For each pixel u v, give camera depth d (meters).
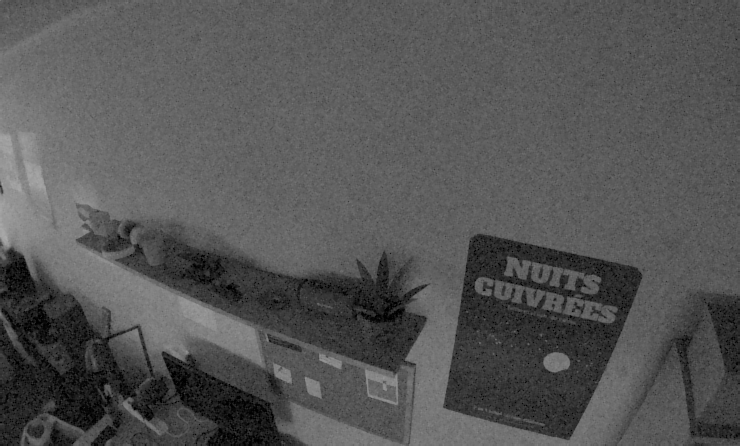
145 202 1.405
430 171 0.907
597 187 0.770
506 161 0.830
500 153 0.828
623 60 0.654
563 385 0.983
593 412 0.979
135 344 2.008
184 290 1.134
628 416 0.938
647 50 0.626
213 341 1.572
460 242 0.946
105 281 1.867
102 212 1.407
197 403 1.516
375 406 1.286
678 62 0.607
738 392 0.517
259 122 1.041
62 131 1.540
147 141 1.268
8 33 1.081
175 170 1.257
